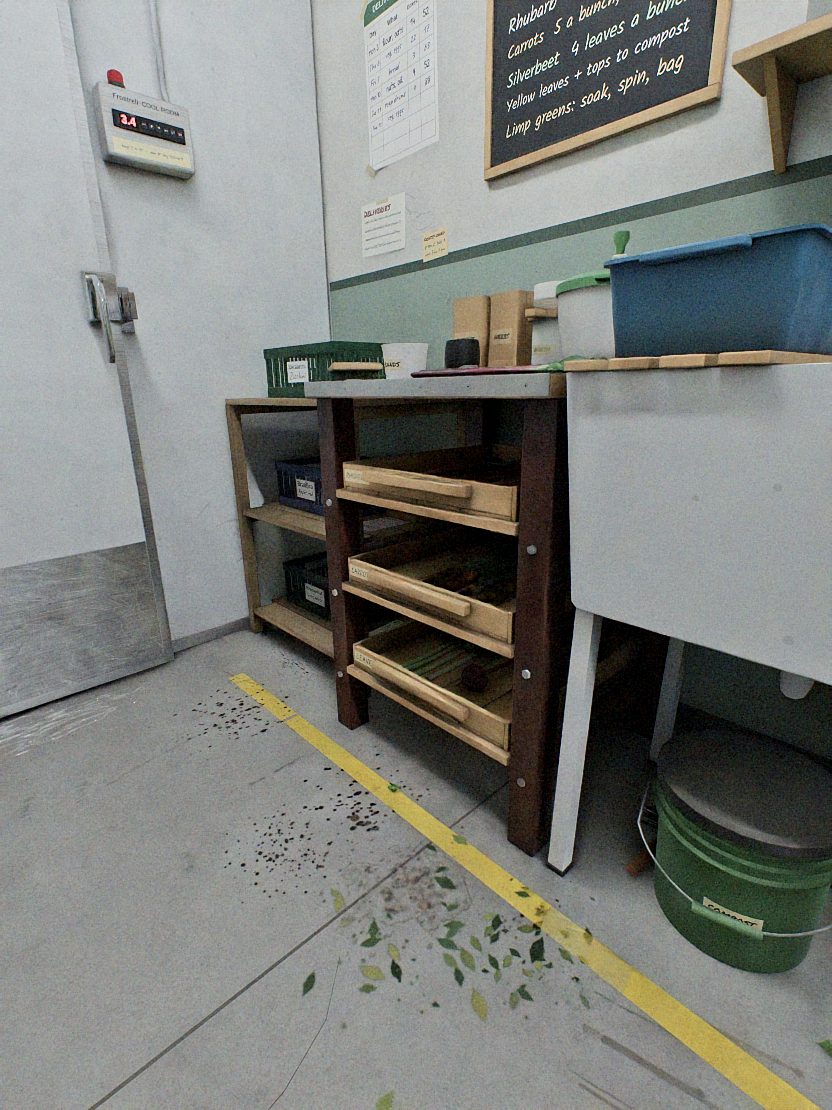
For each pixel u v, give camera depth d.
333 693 1.590
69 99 1.320
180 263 1.636
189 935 0.893
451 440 1.715
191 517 1.811
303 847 1.059
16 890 0.981
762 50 0.855
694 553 0.673
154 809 1.164
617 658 1.281
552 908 0.924
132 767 1.295
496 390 0.824
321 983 0.816
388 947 0.867
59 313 1.391
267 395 1.908
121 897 0.963
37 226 1.327
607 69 1.152
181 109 1.504
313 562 2.182
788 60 0.874
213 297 1.720
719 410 0.610
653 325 0.713
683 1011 0.769
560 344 1.234
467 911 0.923
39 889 0.982
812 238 0.580
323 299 1.981
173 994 0.806
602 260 1.259
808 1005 0.774
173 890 0.974
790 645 0.622
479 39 1.364
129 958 0.859
